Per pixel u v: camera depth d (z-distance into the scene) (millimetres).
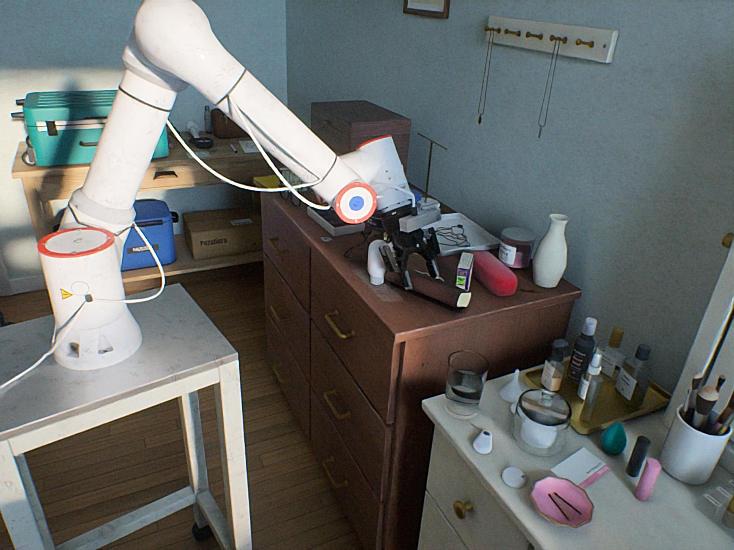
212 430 1978
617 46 1075
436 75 1641
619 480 885
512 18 1300
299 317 1661
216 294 2821
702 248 986
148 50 840
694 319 1022
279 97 2883
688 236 1006
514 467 898
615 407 1036
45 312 2598
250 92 874
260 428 1998
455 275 1272
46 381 926
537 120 1300
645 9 1010
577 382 1088
